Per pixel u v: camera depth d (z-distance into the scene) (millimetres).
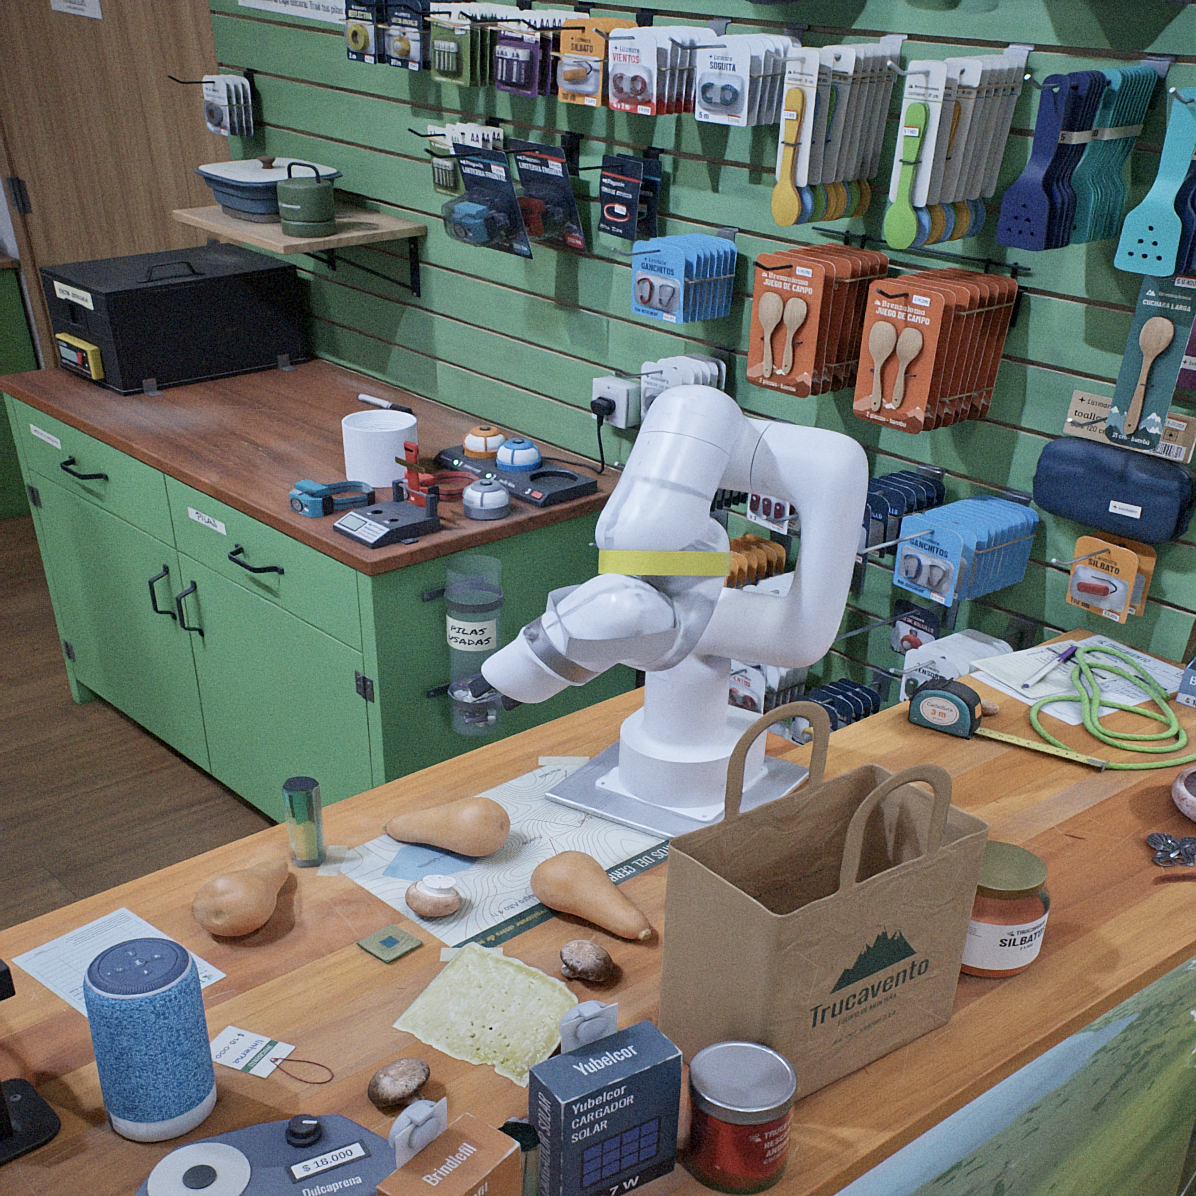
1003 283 1835
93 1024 1140
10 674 3505
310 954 1395
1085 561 1899
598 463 2587
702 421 1320
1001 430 1967
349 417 2473
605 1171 1129
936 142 1741
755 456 1387
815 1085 1241
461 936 1417
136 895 1473
